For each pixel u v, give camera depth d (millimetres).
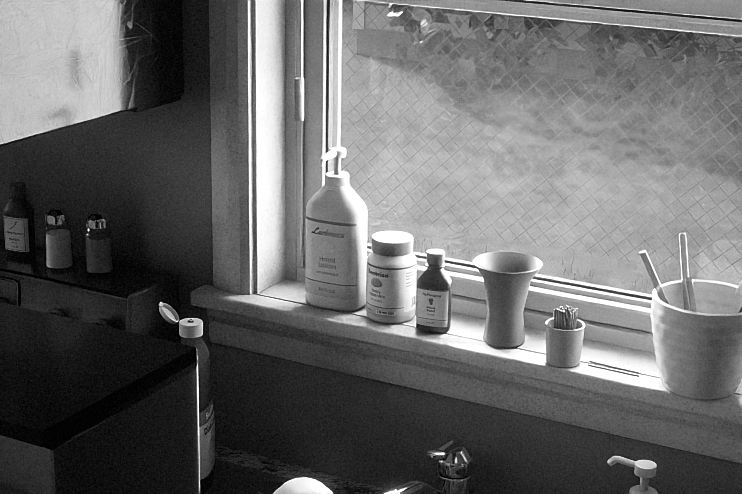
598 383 1721
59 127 1731
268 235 1981
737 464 1706
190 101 1952
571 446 1807
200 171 1974
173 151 1988
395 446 1937
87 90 1766
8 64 1636
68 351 371
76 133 2063
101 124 2037
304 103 1961
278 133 1961
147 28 1851
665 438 1728
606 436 1780
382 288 1861
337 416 1971
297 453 2021
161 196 2019
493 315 1800
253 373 2022
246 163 1919
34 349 372
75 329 386
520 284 1775
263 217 1962
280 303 1946
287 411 2010
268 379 2012
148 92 1875
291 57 1942
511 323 1795
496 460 1866
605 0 1720
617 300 1814
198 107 1948
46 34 1684
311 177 1987
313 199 1896
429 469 1920
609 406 1751
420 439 1915
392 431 1933
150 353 371
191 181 1986
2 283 2020
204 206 1987
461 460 1770
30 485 332
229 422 2066
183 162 1984
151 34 1861
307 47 1936
